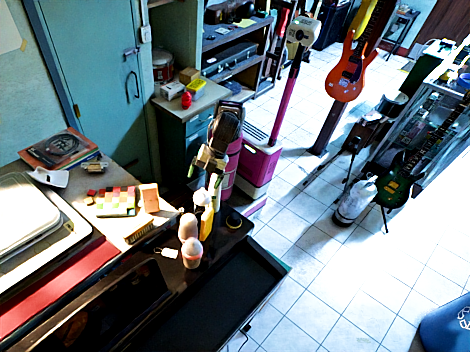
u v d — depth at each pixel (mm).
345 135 3111
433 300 2037
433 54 2665
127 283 807
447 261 2232
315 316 1933
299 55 1360
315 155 2889
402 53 4257
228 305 1093
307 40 1249
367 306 1990
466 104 1698
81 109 1561
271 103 3413
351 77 2157
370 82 3802
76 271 967
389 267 2179
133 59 1608
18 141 1420
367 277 2123
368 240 2316
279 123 1661
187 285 973
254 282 1155
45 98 1391
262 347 1802
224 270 1158
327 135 2711
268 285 1159
